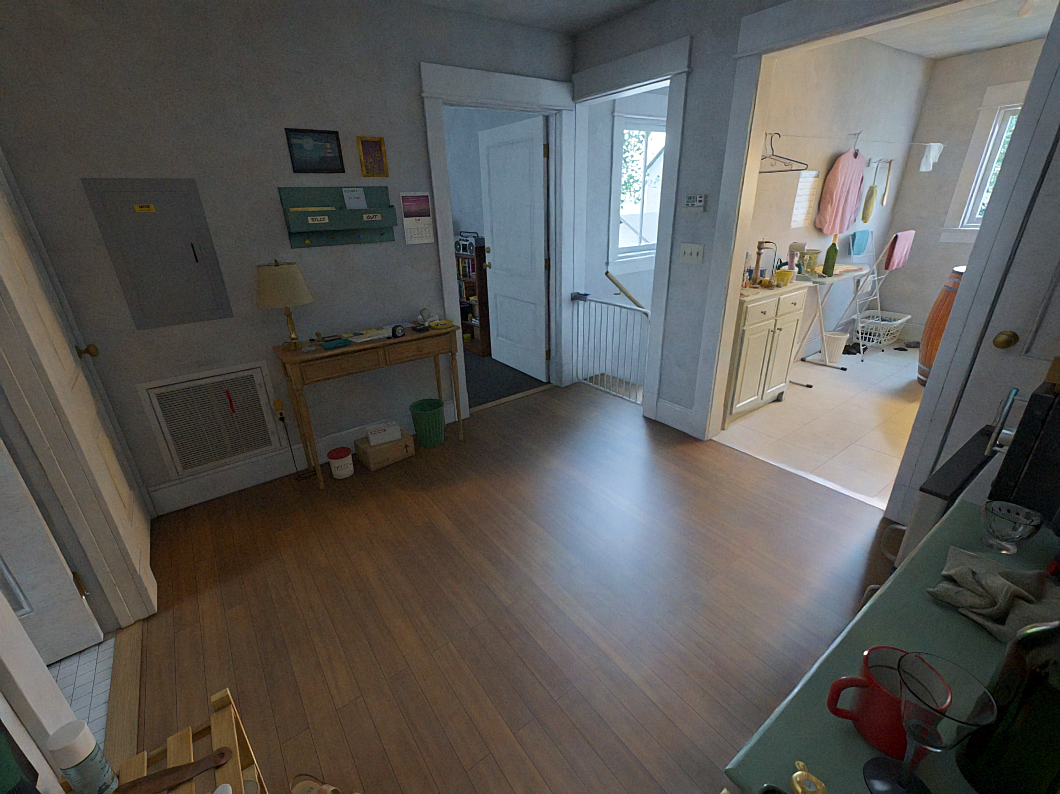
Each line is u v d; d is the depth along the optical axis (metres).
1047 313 1.751
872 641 0.714
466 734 1.444
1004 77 3.972
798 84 3.190
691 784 1.308
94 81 1.944
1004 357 1.860
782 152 3.319
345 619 1.852
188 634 1.818
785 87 3.117
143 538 2.199
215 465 2.624
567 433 3.234
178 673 1.670
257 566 2.142
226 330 2.462
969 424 1.995
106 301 2.158
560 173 3.393
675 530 2.273
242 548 2.257
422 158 2.789
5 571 1.569
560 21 2.879
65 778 0.901
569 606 1.873
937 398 2.042
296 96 2.346
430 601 1.919
